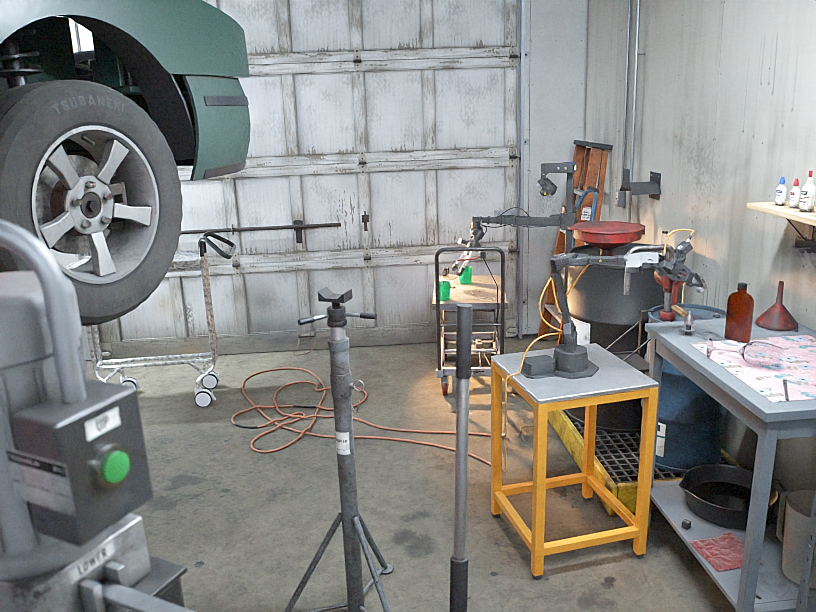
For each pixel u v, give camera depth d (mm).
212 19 2283
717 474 2871
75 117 1812
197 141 2238
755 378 2181
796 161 2657
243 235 5043
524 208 5190
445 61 4822
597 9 4660
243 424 4087
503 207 5141
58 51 2188
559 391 2522
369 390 4516
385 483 3397
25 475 664
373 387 4562
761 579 2312
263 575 2748
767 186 2860
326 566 2792
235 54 2420
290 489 3371
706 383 2334
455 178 5060
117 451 682
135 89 2196
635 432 3488
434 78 4853
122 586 747
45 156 1749
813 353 2370
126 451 694
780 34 2700
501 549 2860
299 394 4491
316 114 4858
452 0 4729
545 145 5077
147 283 2085
